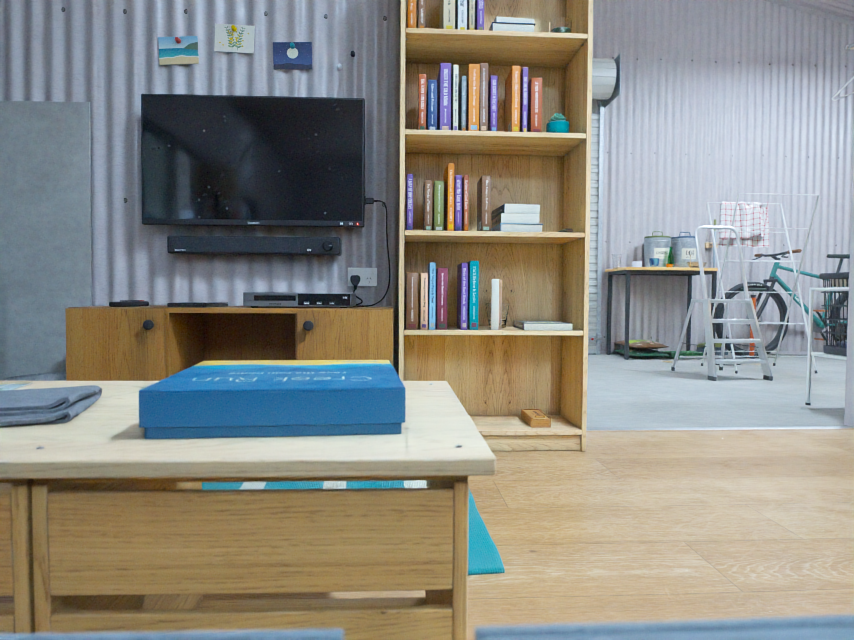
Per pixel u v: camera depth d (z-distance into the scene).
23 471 0.513
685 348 5.706
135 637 0.225
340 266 2.337
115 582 0.540
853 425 2.513
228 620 0.547
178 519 0.541
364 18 2.312
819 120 5.698
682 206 5.650
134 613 0.545
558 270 2.352
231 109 2.201
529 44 2.107
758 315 5.268
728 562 1.226
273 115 2.210
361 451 0.552
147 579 0.542
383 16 2.315
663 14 5.582
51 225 2.231
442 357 2.340
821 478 1.799
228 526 0.544
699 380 3.910
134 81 2.259
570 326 2.100
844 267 5.770
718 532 1.383
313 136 2.220
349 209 2.237
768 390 3.504
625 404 3.026
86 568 0.539
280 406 0.601
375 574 0.553
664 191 5.642
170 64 2.262
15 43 2.236
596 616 1.017
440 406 0.778
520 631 0.232
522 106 2.088
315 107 2.217
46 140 2.219
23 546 0.535
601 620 1.005
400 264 2.045
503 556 1.252
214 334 2.290
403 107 2.025
